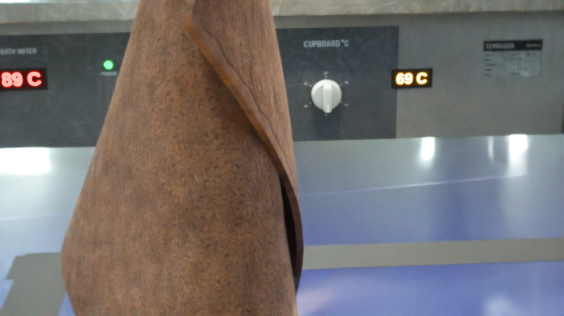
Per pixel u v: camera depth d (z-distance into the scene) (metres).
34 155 0.955
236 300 0.443
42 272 0.719
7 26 1.371
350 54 1.404
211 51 0.409
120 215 0.488
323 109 1.414
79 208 0.530
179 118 0.448
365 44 1.400
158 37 0.456
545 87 1.433
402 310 0.659
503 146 0.960
